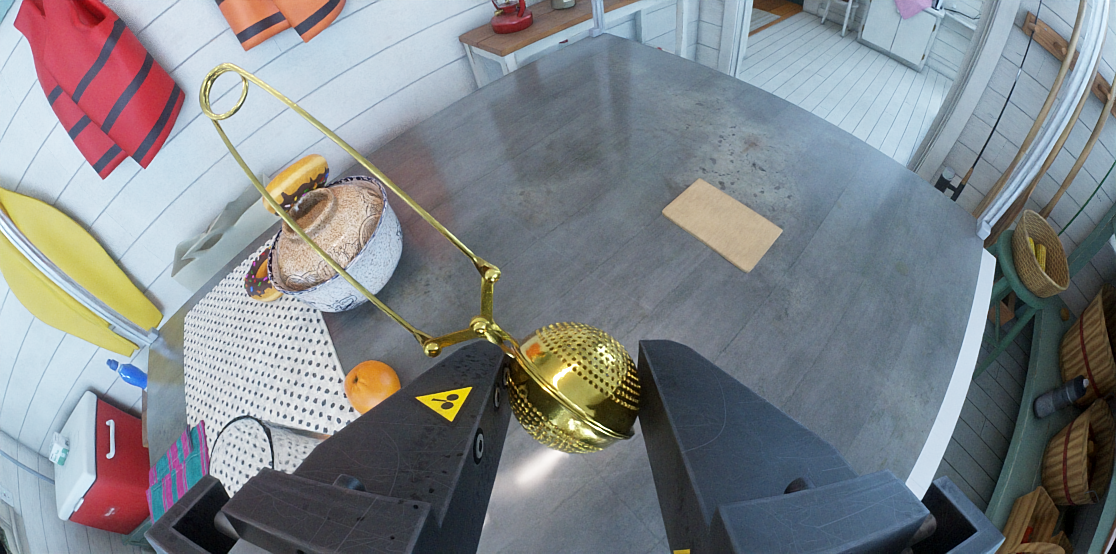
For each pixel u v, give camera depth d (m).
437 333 0.380
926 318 0.284
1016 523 0.299
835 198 0.398
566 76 0.663
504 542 0.250
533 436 0.095
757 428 0.067
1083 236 0.466
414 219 0.492
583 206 0.454
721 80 0.588
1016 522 0.301
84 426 0.489
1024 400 0.532
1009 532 0.304
